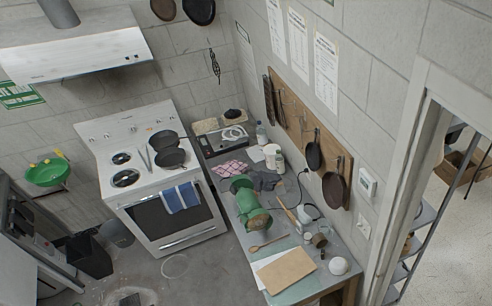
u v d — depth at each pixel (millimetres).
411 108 903
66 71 1802
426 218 1716
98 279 2891
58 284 2763
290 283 1785
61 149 2501
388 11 855
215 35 2399
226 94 2774
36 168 2409
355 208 1597
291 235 2003
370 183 1286
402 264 2317
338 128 1408
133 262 3003
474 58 682
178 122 2608
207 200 2698
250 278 2861
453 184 1497
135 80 2378
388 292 2627
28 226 2334
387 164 1162
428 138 968
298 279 1799
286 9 1408
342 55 1143
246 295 2762
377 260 1580
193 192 2477
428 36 768
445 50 740
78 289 2752
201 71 2540
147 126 2522
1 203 2248
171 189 2374
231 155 2445
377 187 1301
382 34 911
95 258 2680
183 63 2439
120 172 2376
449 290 2729
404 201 1200
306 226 2042
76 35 1775
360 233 1670
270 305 1726
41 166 2430
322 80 1361
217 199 3456
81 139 2511
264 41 1829
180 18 2227
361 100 1147
